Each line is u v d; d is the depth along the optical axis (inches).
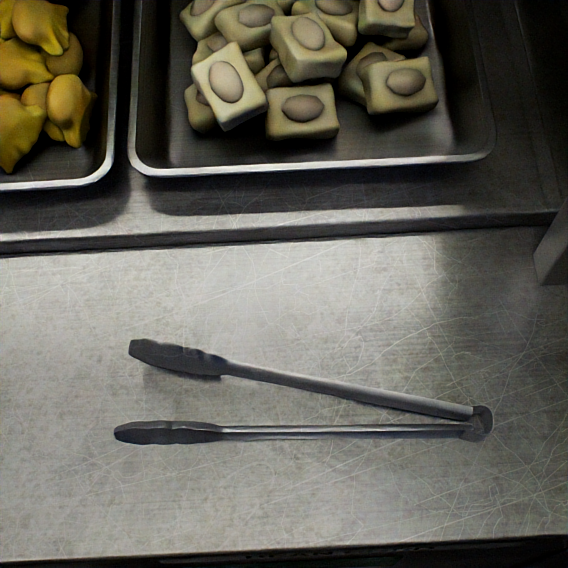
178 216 21.88
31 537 18.82
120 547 18.66
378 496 18.98
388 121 22.90
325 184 22.18
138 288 21.61
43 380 20.54
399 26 22.18
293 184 22.21
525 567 28.35
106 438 19.81
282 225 21.67
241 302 21.32
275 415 19.93
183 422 18.46
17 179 22.45
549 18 25.32
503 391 20.01
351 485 19.11
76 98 21.97
